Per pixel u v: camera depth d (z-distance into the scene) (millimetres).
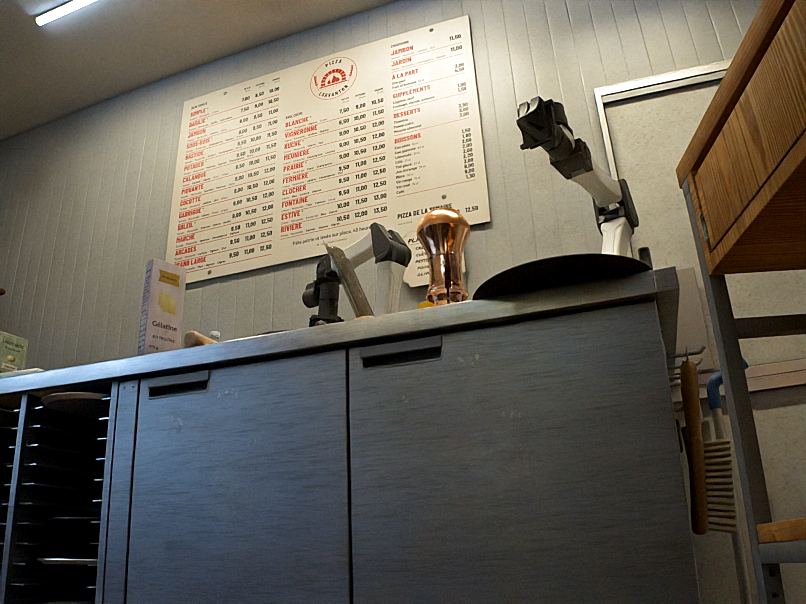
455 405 1162
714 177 819
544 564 1025
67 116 3155
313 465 1217
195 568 1231
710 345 1785
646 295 1093
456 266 1421
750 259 822
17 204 3071
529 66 2302
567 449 1072
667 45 2142
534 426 1103
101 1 2518
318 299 2021
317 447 1226
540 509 1056
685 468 1707
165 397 1383
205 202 2603
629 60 2173
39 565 1473
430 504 1120
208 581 1213
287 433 1257
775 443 1647
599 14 2274
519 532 1055
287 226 2420
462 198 2207
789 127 624
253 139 2624
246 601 1174
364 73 2536
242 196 2545
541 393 1117
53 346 2670
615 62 2189
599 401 1079
